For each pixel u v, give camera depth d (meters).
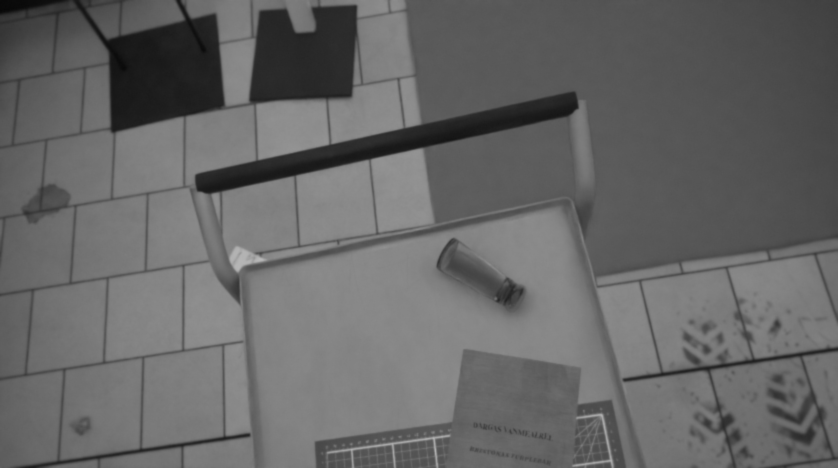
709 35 2.127
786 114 2.008
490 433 0.922
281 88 2.218
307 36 2.279
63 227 2.140
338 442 0.941
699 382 1.781
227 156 2.166
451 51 2.204
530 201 1.999
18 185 2.211
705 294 1.857
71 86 2.326
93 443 1.893
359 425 0.949
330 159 0.948
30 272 2.097
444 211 2.012
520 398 0.937
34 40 2.413
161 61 2.312
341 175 2.099
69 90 2.321
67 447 1.897
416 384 0.960
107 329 2.006
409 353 0.976
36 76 2.357
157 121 2.234
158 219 2.114
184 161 2.176
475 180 2.039
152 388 1.930
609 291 1.888
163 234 2.094
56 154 2.237
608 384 0.933
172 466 1.849
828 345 1.779
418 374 0.965
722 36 2.121
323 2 2.336
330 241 2.027
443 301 0.998
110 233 2.115
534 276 0.996
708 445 1.726
